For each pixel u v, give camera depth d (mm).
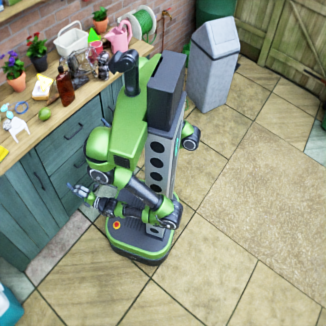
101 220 1985
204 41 2221
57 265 1764
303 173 2335
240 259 1861
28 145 1220
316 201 2166
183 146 1417
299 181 2281
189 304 1672
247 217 2058
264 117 2733
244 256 1875
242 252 1892
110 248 1864
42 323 1533
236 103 2830
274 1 2739
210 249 1898
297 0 2488
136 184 1044
